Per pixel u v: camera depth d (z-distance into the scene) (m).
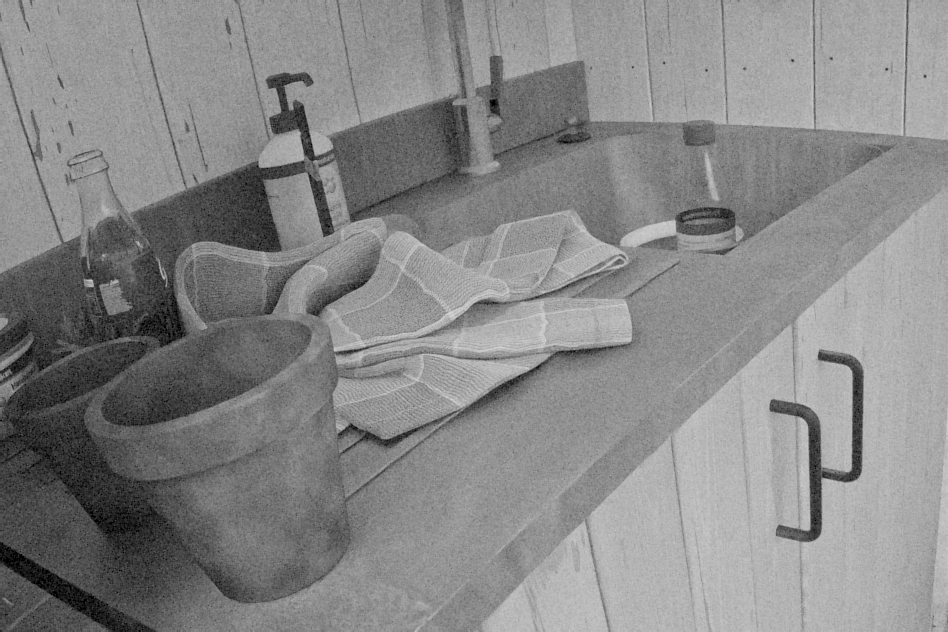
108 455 0.277
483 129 0.920
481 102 0.903
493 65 0.924
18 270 0.524
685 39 1.059
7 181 0.504
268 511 0.317
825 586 0.881
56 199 0.548
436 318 0.509
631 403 0.477
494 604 0.379
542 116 1.077
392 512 0.398
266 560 0.330
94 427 0.274
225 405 0.280
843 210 0.765
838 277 0.687
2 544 0.386
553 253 0.637
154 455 0.273
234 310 0.540
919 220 0.898
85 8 0.512
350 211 0.837
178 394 0.341
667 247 1.041
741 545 0.657
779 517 0.718
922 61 0.977
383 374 0.507
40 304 0.550
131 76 0.574
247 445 0.291
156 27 0.578
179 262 0.466
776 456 0.681
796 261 0.655
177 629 0.332
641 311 0.581
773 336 0.598
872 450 0.928
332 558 0.361
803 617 0.844
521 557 0.391
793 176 1.054
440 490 0.412
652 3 1.041
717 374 0.533
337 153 0.796
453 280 0.515
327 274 0.520
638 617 0.531
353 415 0.462
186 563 0.368
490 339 0.506
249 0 0.652
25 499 0.419
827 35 0.996
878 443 0.949
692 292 0.607
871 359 0.852
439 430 0.459
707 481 0.578
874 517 0.998
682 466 0.540
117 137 0.582
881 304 0.842
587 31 1.095
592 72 1.131
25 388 0.353
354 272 0.552
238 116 0.689
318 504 0.340
